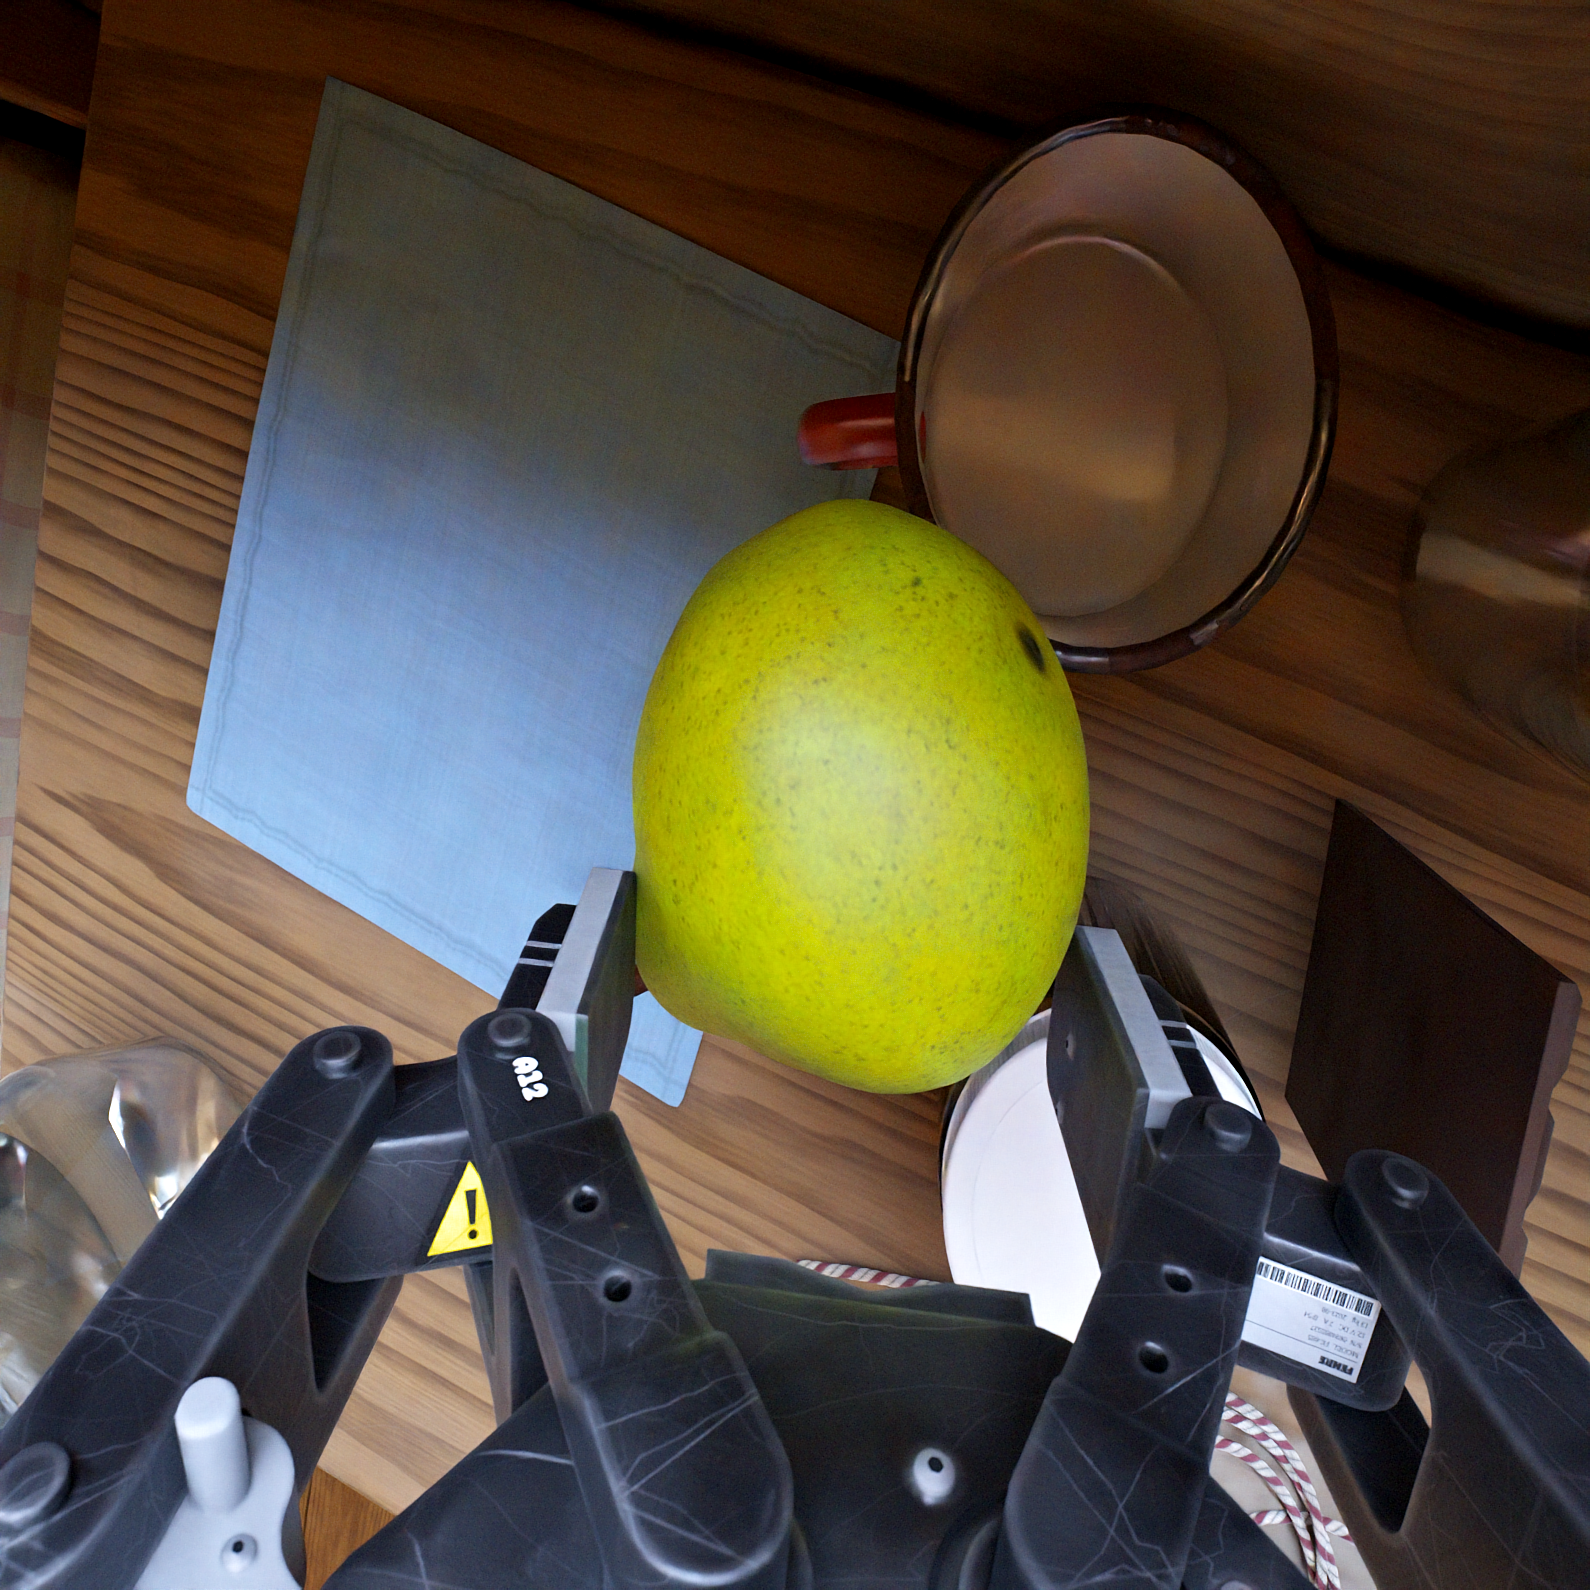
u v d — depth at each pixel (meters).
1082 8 0.210
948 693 0.126
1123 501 0.284
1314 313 0.197
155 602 0.365
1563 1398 0.086
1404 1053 0.224
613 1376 0.075
